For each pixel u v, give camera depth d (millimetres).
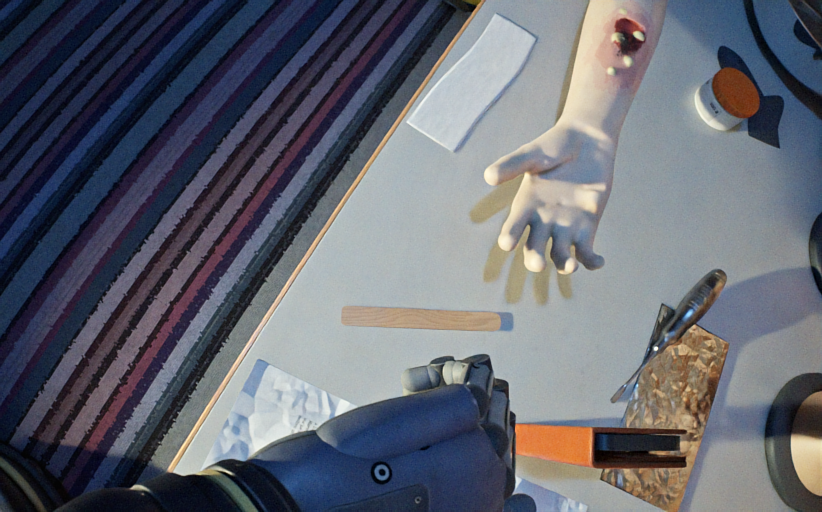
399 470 183
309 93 1357
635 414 505
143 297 1140
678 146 611
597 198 470
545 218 466
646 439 339
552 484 471
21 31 1245
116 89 1256
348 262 490
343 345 469
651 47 529
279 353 456
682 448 504
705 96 614
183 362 1122
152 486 147
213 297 1173
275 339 459
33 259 1108
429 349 483
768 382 549
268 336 458
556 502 467
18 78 1210
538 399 491
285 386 449
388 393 465
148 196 1202
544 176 479
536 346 505
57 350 1070
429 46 1474
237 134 1288
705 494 498
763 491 512
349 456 178
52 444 1016
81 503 129
